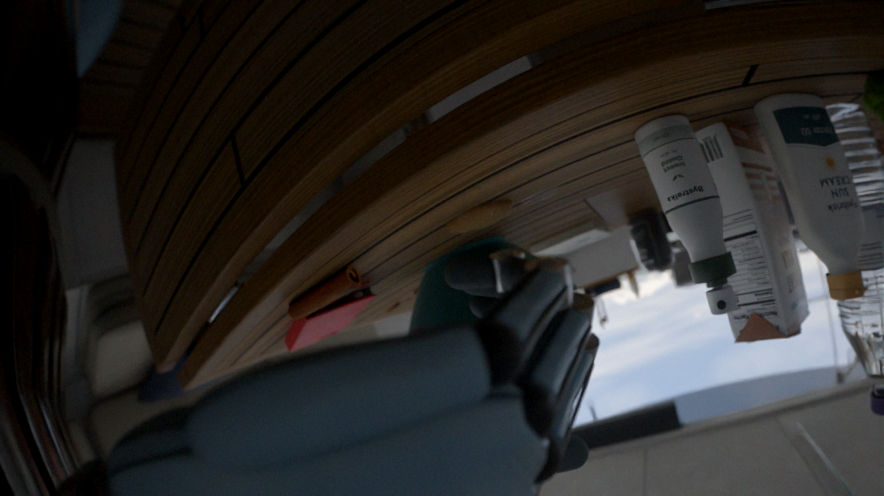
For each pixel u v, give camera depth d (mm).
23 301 68
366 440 77
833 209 193
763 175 253
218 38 116
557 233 566
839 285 222
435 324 385
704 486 2051
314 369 68
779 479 1806
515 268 124
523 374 105
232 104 144
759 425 2394
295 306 284
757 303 282
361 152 166
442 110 822
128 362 499
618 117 185
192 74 132
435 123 161
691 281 2316
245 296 242
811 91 163
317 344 1396
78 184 242
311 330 369
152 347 273
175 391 643
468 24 110
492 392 90
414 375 74
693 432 2652
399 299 579
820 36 90
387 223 230
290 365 68
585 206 430
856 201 192
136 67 203
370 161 928
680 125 195
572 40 303
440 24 111
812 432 2037
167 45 116
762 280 268
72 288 278
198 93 141
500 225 378
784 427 2232
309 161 155
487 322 87
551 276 111
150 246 217
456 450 86
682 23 110
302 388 66
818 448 1776
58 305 115
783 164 197
